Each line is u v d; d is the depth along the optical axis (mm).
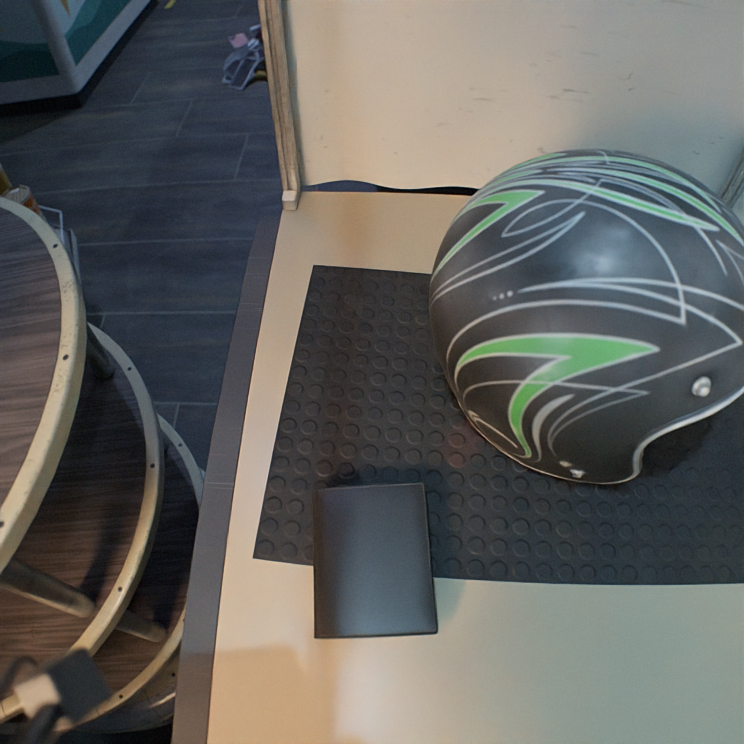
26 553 545
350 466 515
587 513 495
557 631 440
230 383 565
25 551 546
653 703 404
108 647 698
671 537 482
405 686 415
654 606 450
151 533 577
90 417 641
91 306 1584
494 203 391
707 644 429
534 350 362
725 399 353
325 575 440
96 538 561
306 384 561
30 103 2154
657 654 427
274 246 671
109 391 661
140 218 1794
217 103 2192
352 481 507
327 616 424
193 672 415
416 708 405
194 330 1544
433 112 630
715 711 397
